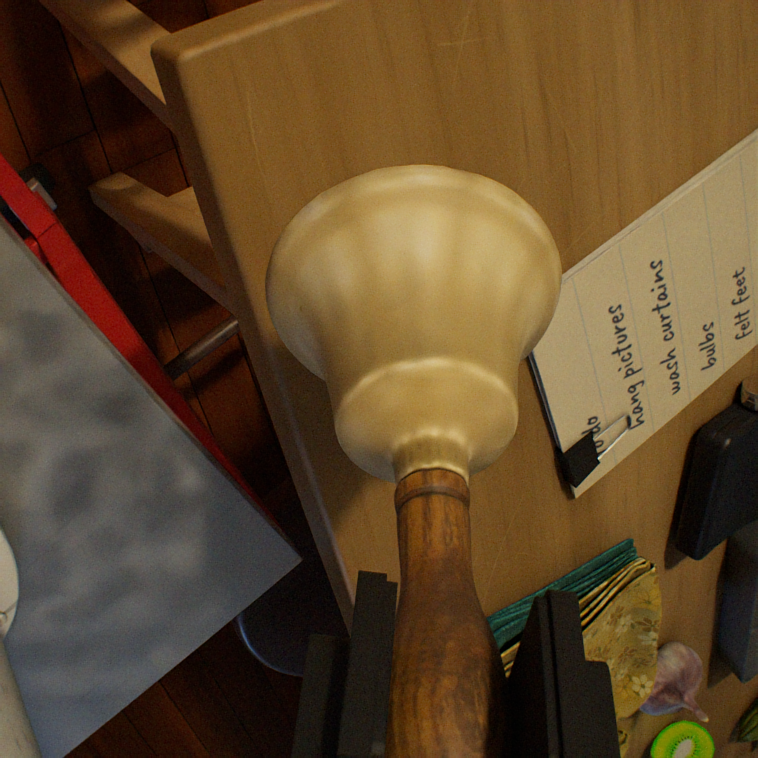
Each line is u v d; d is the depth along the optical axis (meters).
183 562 0.418
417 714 0.155
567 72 0.338
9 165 0.752
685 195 0.399
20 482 0.353
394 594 0.153
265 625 0.832
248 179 0.292
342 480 0.379
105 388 0.355
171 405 0.546
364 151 0.310
